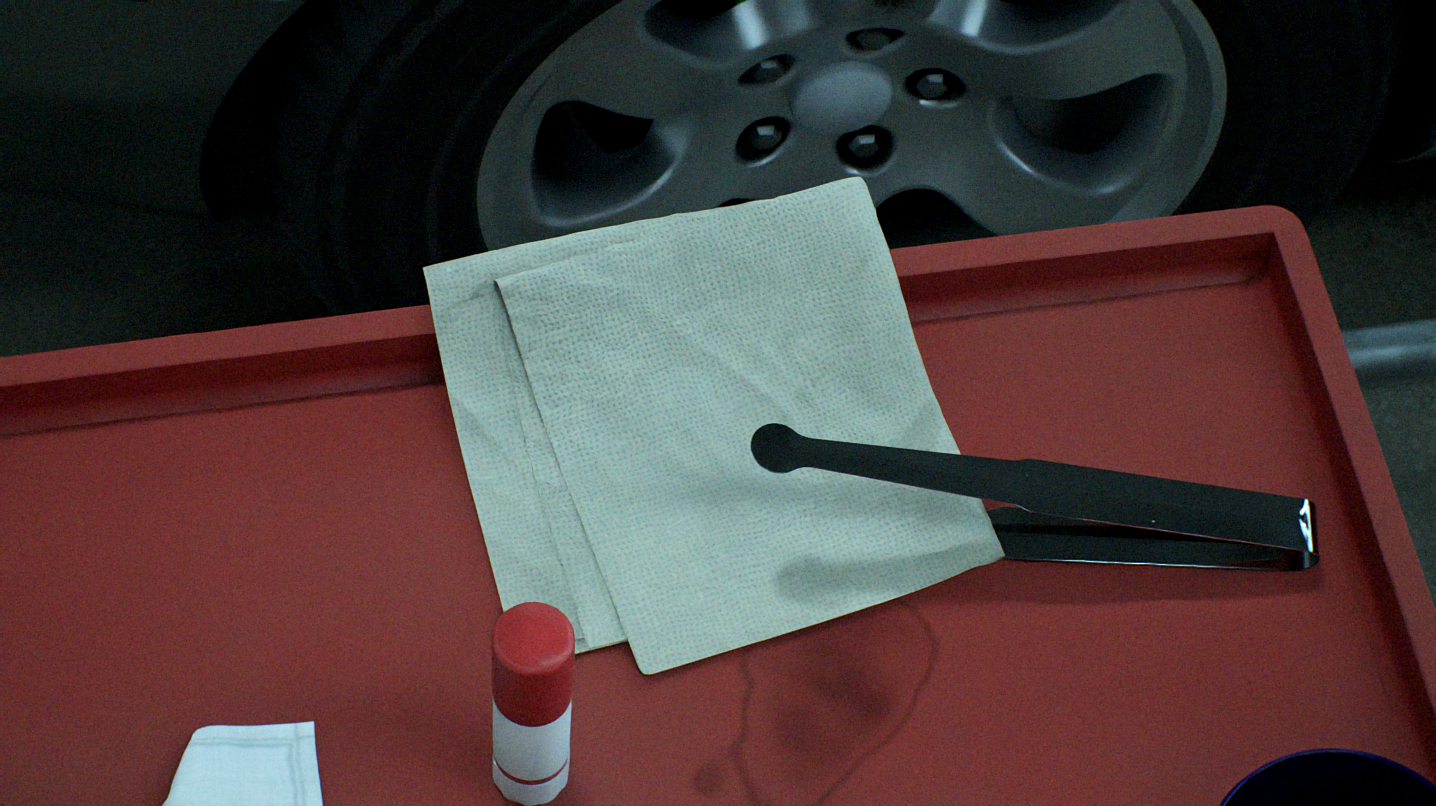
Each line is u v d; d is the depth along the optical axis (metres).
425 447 1.046
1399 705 1.012
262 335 1.040
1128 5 1.648
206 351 1.036
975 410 1.067
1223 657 1.020
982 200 1.796
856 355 1.059
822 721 0.999
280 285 2.037
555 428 1.044
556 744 0.944
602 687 1.001
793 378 1.057
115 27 1.509
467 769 0.982
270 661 0.999
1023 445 1.060
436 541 1.027
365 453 1.043
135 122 1.594
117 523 1.023
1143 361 1.082
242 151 2.094
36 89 1.569
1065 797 0.989
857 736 0.997
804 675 1.007
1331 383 1.055
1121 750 0.999
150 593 1.009
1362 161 2.147
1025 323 1.088
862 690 1.006
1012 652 1.016
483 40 1.550
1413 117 1.829
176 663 0.996
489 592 1.017
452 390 1.044
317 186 1.651
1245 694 1.013
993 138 1.767
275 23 1.500
